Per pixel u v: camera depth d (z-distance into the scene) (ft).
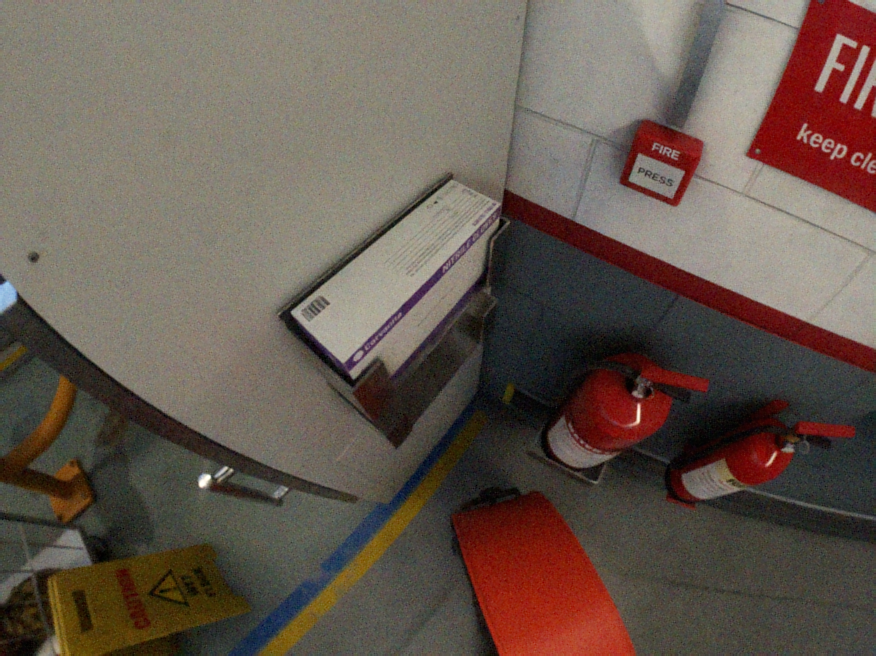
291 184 0.824
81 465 1.833
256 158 0.712
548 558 1.475
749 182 1.378
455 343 1.841
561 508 3.144
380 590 2.087
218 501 2.430
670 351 2.079
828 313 1.357
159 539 1.661
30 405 1.963
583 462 2.133
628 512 3.053
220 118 0.606
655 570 2.350
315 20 0.722
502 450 3.765
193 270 0.628
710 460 1.803
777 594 1.640
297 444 1.147
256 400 0.889
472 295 1.475
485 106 1.565
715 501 2.840
